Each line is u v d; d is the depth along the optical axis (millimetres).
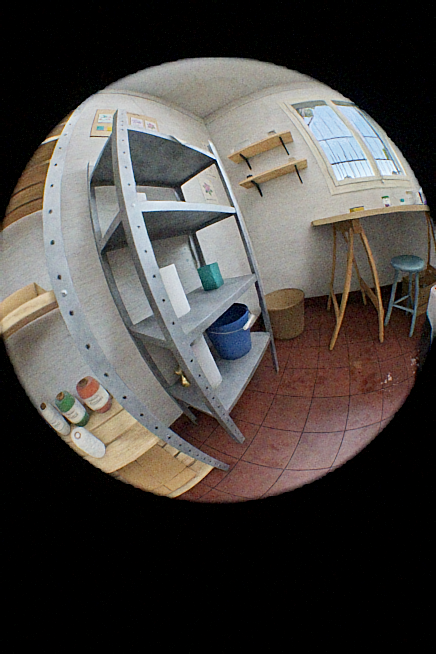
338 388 470
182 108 903
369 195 712
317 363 701
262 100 769
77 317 144
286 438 357
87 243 398
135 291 537
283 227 1269
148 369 510
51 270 119
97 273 424
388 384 260
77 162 311
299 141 862
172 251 709
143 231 268
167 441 184
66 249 332
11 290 133
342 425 269
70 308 137
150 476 153
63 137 75
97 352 156
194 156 521
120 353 440
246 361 594
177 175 641
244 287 560
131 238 255
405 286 558
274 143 935
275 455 289
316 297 1282
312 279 1269
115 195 485
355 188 766
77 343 135
